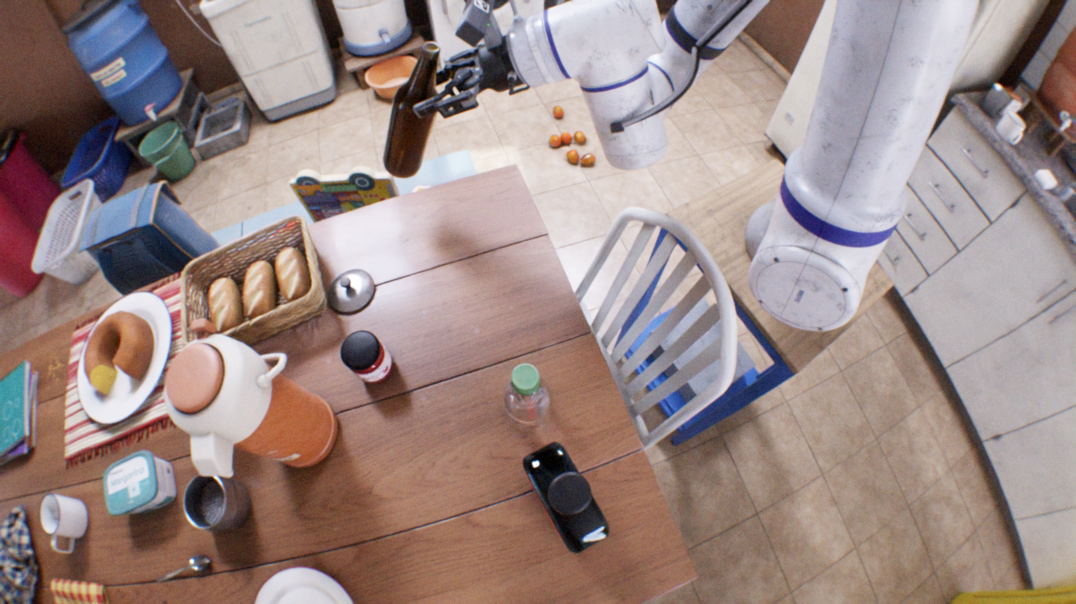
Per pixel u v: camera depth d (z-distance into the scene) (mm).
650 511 601
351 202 1144
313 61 1954
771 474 1319
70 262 1513
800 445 1362
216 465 389
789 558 1180
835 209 423
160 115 1835
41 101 1617
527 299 772
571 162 1962
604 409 678
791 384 1472
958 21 229
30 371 639
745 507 1271
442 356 719
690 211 842
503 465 635
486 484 621
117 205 854
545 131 2087
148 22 1583
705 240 808
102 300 1621
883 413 1402
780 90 2340
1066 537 774
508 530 589
